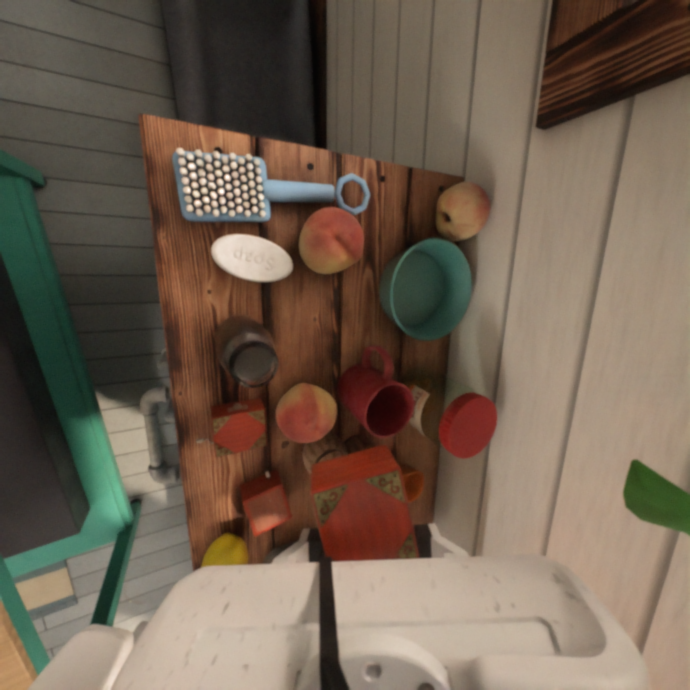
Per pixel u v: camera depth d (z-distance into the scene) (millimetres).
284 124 1035
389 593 142
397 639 107
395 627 127
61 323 827
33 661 496
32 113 819
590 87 330
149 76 906
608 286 346
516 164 433
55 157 856
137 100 906
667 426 310
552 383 412
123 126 904
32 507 791
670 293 300
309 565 162
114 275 968
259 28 949
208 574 159
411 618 128
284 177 391
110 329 992
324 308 452
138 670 112
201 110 881
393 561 163
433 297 526
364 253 462
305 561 193
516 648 116
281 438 465
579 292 373
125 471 1098
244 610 136
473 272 517
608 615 120
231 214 343
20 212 741
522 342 446
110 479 956
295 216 406
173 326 371
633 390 333
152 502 1160
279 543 503
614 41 309
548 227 400
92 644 207
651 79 287
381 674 102
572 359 386
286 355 441
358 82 812
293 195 377
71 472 868
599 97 324
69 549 936
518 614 128
